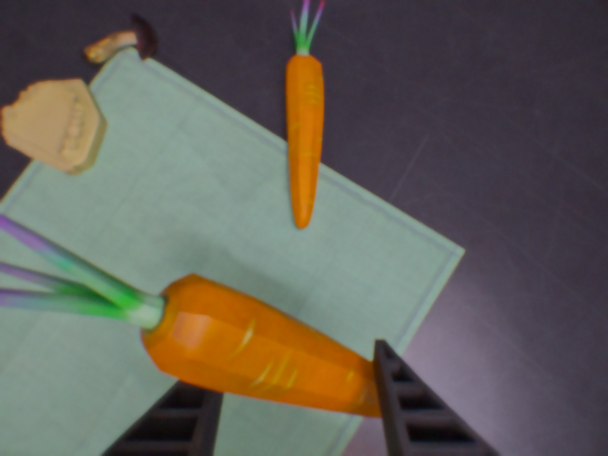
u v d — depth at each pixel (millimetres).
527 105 378
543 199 367
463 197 367
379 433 342
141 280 356
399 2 391
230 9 389
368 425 342
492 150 373
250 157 370
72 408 342
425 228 363
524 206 366
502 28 388
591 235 363
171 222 362
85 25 387
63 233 361
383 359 154
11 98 377
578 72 383
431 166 371
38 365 347
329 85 380
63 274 356
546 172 370
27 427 340
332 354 153
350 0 391
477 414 344
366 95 379
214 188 366
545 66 383
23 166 369
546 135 375
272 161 370
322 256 359
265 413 342
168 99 377
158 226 362
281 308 353
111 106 376
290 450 339
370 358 348
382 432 342
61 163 354
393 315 353
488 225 364
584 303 356
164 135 372
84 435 340
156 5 390
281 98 378
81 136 348
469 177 370
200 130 373
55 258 95
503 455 340
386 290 356
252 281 356
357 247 360
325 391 151
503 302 356
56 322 351
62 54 383
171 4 390
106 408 342
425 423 132
